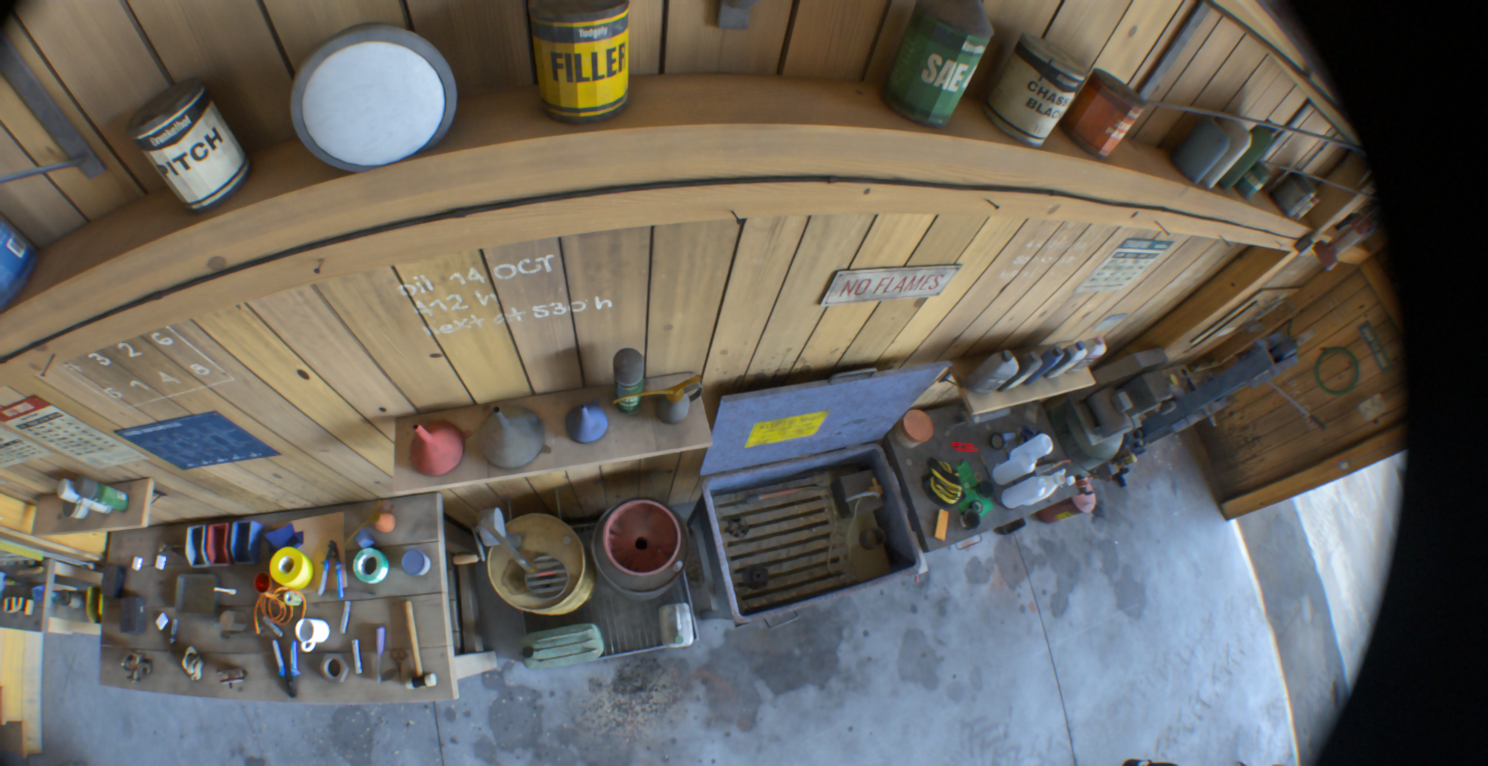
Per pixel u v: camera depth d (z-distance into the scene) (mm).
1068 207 614
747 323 1045
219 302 469
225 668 1249
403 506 1600
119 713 1618
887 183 531
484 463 1065
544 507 2094
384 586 1466
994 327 1311
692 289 902
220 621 1264
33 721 1337
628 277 834
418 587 1476
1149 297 1338
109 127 309
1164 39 410
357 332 794
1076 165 524
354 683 1303
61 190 332
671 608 1941
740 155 477
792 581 1678
